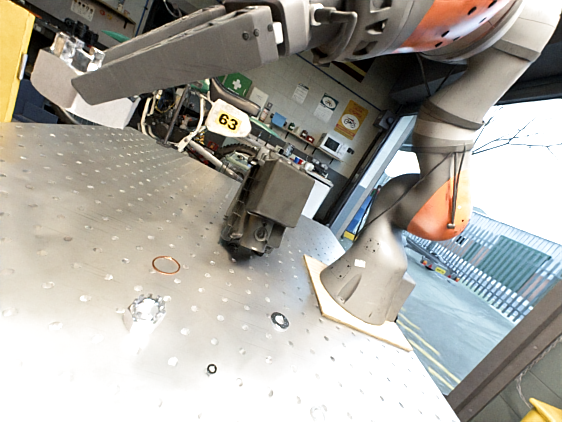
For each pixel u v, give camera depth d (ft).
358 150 14.806
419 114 1.895
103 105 0.461
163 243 1.764
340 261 2.452
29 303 0.975
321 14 0.493
